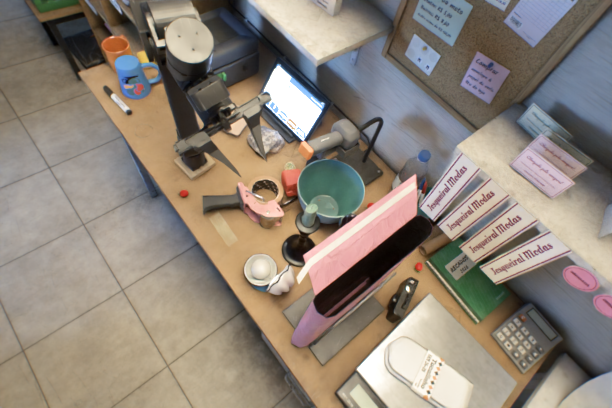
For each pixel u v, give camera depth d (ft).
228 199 3.200
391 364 2.677
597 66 2.004
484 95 2.566
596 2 1.856
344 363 2.811
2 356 4.685
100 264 5.402
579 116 2.195
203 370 4.914
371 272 3.050
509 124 2.288
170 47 1.512
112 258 5.470
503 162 2.120
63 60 7.235
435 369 2.692
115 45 3.846
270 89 3.810
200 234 3.158
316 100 3.525
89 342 4.886
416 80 2.951
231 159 3.585
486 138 2.197
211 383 4.852
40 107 6.612
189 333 5.114
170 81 2.620
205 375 4.888
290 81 3.646
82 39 7.326
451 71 2.679
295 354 2.792
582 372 3.148
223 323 5.244
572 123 2.244
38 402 4.504
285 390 4.937
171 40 1.514
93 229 5.646
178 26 1.526
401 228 2.163
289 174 3.366
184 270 5.537
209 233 3.174
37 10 5.868
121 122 3.615
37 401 4.507
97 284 5.259
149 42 2.404
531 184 2.067
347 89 3.758
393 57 3.029
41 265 5.280
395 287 3.176
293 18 2.714
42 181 5.916
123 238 5.644
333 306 2.991
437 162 3.296
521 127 2.290
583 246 1.907
